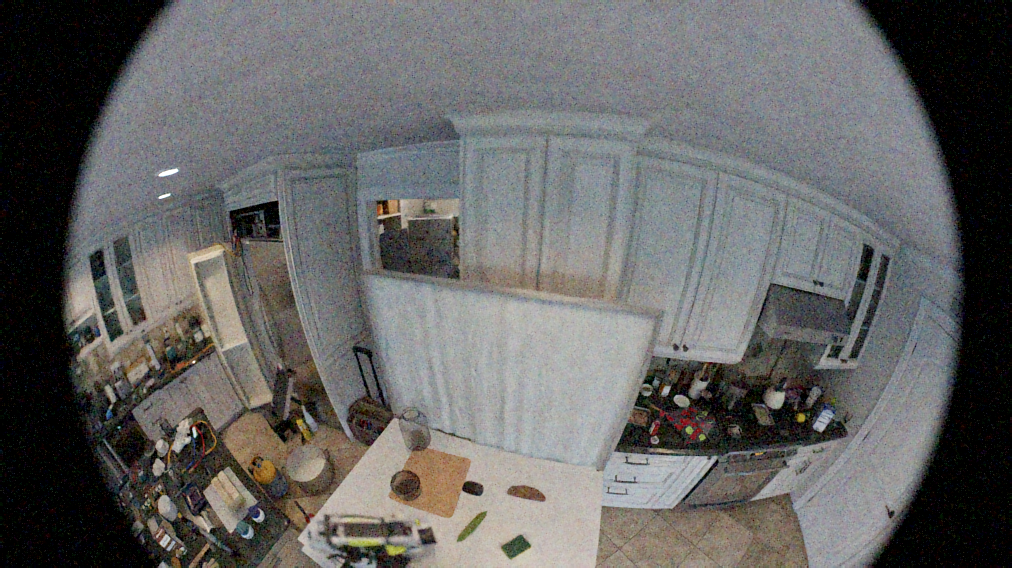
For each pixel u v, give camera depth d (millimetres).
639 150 1024
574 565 683
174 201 1058
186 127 254
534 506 957
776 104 299
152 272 924
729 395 1336
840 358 933
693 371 1658
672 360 1675
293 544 622
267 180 1162
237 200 1354
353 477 970
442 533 803
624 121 760
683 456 1223
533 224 997
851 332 855
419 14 247
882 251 591
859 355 849
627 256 1207
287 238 1321
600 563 1179
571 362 972
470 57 419
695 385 1536
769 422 1131
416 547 523
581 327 908
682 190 1026
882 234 558
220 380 1612
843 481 581
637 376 911
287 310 1545
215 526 362
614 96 587
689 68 328
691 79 369
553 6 238
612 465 1362
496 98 703
